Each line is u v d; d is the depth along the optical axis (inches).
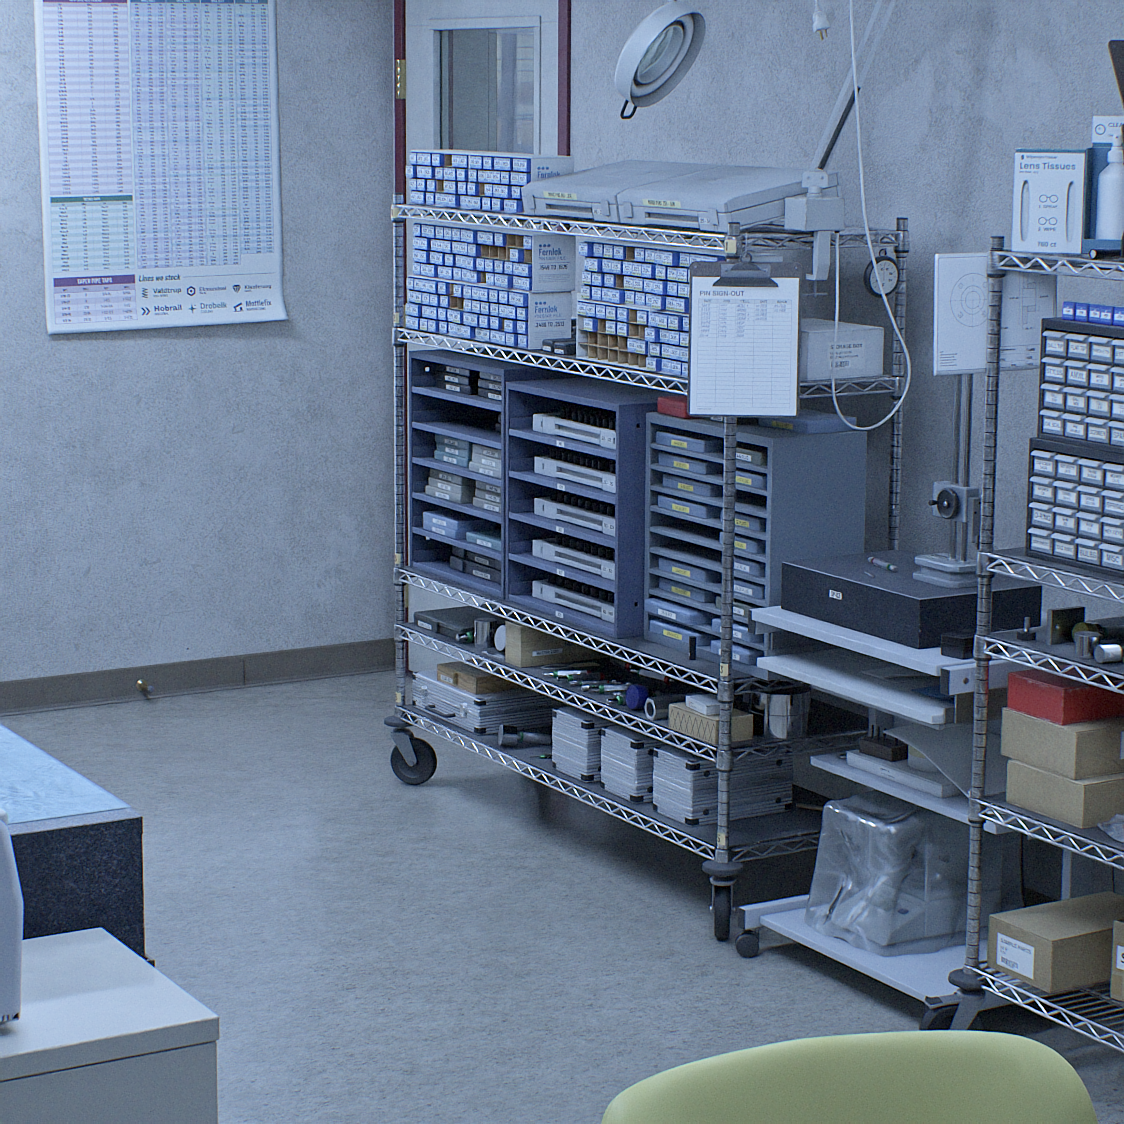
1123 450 179.62
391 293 321.18
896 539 228.11
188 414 310.29
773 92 250.36
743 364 214.67
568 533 243.49
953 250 229.49
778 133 250.23
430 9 307.29
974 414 228.94
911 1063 100.20
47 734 296.02
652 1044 202.04
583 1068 197.06
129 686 311.74
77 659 308.06
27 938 134.88
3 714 304.20
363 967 219.14
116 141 300.63
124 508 308.08
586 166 280.53
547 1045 201.71
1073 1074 99.94
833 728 230.04
